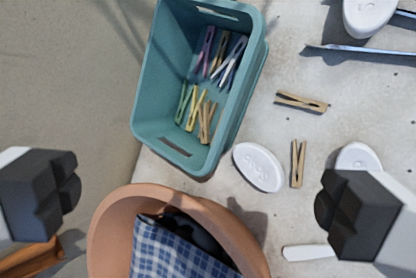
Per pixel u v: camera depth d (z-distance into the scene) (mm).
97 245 472
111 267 500
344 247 56
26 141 347
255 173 373
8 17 263
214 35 402
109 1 338
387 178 60
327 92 329
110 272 498
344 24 280
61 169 60
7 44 274
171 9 360
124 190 389
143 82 384
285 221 383
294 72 349
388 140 299
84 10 319
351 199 54
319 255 349
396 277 53
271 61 365
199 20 397
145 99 402
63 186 63
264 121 382
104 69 386
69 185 65
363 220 52
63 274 577
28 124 337
